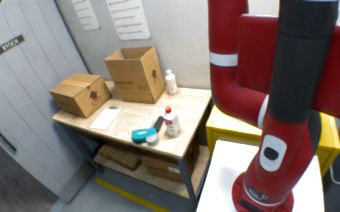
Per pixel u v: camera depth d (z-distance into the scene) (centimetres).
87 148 190.3
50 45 140.6
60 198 180.6
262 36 31.0
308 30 20.9
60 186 163.8
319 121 37.1
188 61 123.9
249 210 53.9
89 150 193.0
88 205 170.1
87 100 129.5
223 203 58.8
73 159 175.4
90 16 133.1
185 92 134.6
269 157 37.3
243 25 32.6
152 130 102.6
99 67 169.8
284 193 43.4
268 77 34.7
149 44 128.3
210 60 47.2
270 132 35.1
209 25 41.8
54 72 147.6
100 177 195.0
